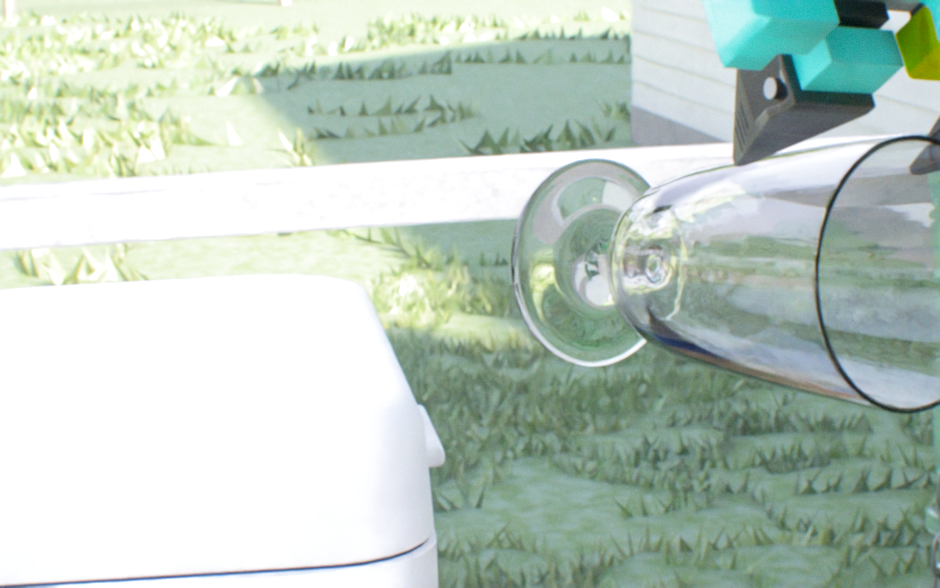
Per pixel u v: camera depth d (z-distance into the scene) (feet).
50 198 5.265
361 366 2.547
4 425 2.321
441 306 20.824
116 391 2.459
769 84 1.825
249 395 2.424
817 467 15.197
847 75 1.771
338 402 2.382
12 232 5.260
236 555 2.329
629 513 14.202
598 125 34.075
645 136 31.665
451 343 18.926
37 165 31.507
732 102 27.691
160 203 5.320
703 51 28.782
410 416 2.406
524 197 5.501
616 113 35.109
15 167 30.897
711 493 14.669
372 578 2.357
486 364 18.183
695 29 29.025
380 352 2.632
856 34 1.767
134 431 2.313
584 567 13.085
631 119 32.344
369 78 42.469
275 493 2.325
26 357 2.643
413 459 2.391
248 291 3.008
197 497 2.315
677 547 13.475
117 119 37.021
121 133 34.307
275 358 2.600
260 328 2.769
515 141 32.224
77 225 5.289
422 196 5.448
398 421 2.382
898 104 22.345
